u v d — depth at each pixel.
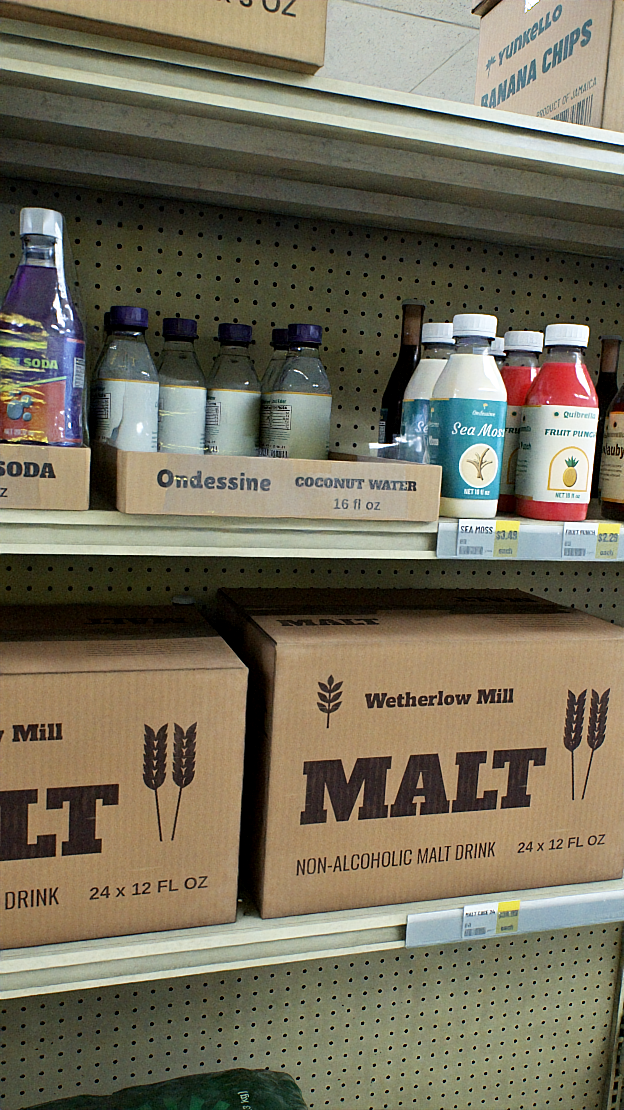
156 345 1.160
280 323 1.205
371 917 0.856
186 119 0.822
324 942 0.852
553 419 0.862
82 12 0.642
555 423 0.862
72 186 1.101
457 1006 1.464
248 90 0.713
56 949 0.774
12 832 0.754
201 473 0.724
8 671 0.738
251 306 1.189
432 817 0.878
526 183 0.937
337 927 0.845
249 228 1.173
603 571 1.420
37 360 0.690
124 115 0.809
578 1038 1.551
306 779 0.831
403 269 1.245
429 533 0.820
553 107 0.895
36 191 1.125
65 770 0.759
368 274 1.231
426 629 0.892
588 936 1.524
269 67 0.708
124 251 1.131
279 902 0.842
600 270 1.337
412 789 0.867
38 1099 1.270
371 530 0.794
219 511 0.733
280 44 0.689
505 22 0.993
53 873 0.769
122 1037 1.294
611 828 0.946
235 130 0.838
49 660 0.779
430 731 0.863
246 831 0.896
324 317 1.221
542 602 1.082
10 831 0.753
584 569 1.409
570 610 1.034
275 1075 1.228
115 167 0.965
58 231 0.705
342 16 2.747
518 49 0.965
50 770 0.755
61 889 0.774
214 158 0.950
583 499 0.881
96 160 0.955
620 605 1.440
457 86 3.248
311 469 0.754
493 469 0.847
